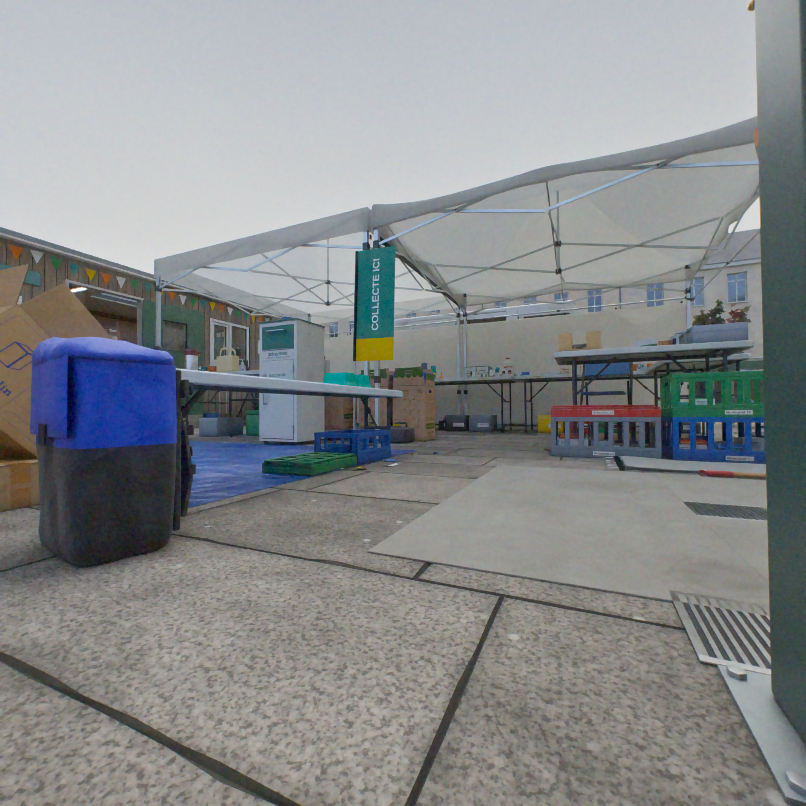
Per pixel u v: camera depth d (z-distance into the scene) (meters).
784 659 0.376
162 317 6.469
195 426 6.882
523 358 5.980
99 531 0.762
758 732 0.358
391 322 3.281
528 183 3.027
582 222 4.715
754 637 0.510
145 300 6.265
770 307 0.393
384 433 2.464
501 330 6.120
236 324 7.988
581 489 1.456
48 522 0.815
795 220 0.345
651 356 3.207
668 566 0.741
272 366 3.514
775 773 0.318
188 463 0.932
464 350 6.293
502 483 1.583
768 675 0.435
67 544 0.760
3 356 1.267
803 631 0.342
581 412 2.466
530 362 5.938
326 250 6.062
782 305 0.369
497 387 6.127
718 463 2.002
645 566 0.742
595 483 1.572
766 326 0.402
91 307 7.980
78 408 0.751
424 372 3.842
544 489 1.460
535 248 5.129
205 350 7.318
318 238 3.863
